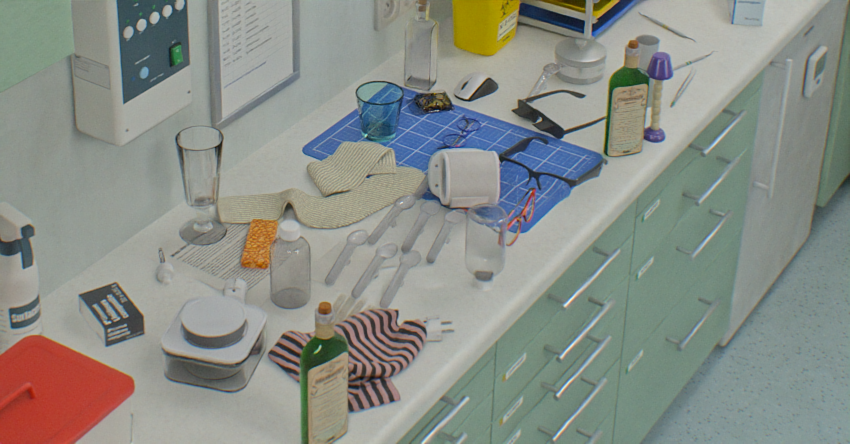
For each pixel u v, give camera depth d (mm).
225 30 2608
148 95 2332
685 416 3473
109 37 2237
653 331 3106
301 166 2747
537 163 2753
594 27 3196
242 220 2586
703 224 3192
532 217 2602
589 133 2850
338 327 2310
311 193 2670
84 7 2243
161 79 2348
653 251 2975
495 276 2460
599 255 2736
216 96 2628
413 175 2707
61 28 1774
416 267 2481
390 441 2155
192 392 2213
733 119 3058
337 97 2965
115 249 2522
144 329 2325
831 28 3667
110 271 2469
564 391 2645
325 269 2474
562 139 2831
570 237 2556
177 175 2614
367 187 2678
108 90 2279
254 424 2154
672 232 3039
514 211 2618
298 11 2768
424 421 2306
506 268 2479
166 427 2148
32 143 2292
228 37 2620
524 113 2864
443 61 3095
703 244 3090
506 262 2494
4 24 1696
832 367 3624
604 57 3009
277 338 2321
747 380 3582
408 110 2917
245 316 2235
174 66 2366
